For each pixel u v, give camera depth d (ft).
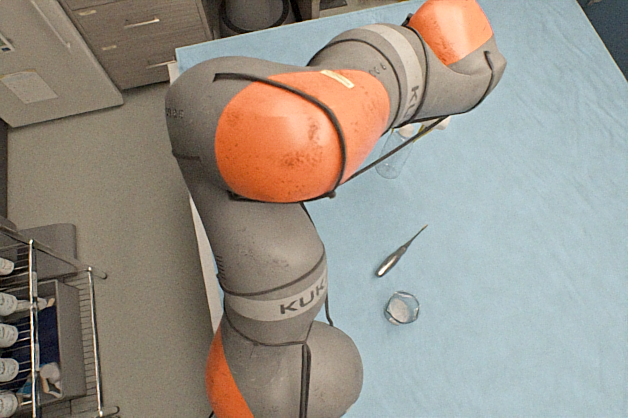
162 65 6.480
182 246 6.353
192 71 1.410
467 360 3.378
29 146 6.952
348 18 4.575
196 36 6.278
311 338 2.100
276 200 1.316
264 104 1.201
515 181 3.908
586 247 3.690
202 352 5.835
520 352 3.396
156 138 6.985
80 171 6.788
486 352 3.398
